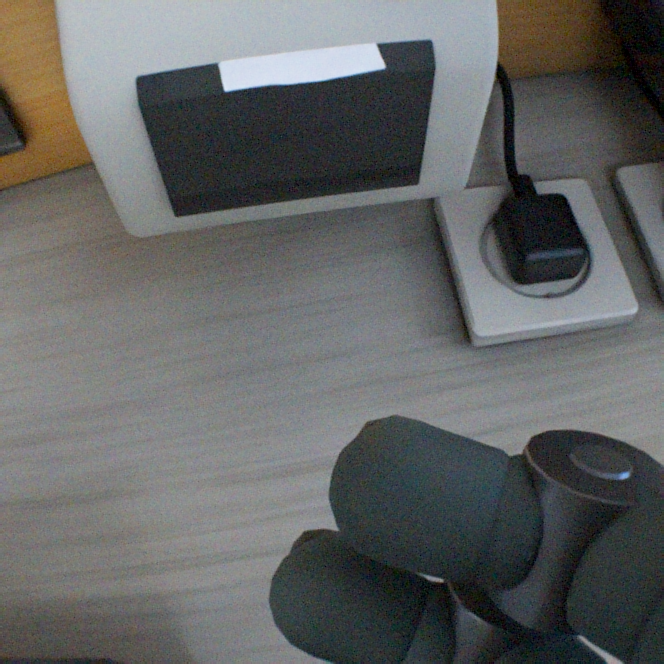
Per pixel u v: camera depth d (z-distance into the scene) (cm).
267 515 33.5
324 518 33.1
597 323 35.0
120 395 37.3
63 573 33.2
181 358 37.9
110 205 43.4
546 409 34.1
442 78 25.7
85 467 35.7
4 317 40.7
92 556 33.5
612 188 39.4
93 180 44.6
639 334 35.2
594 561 6.8
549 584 7.3
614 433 33.0
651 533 6.6
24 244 43.0
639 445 32.6
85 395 37.6
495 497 7.4
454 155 30.3
